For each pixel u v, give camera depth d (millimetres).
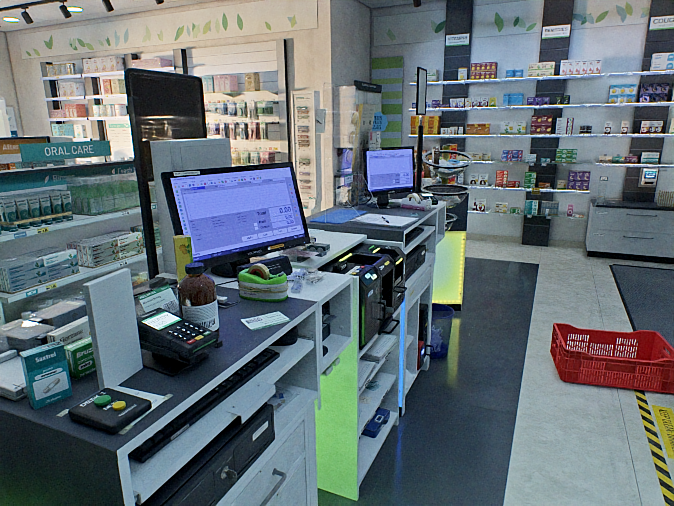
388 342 2181
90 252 2761
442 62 5839
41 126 7353
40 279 2498
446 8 5599
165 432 894
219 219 1492
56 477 802
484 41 5589
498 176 5682
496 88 5658
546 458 2142
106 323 855
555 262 5127
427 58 5900
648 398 2594
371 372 1961
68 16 5386
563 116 5438
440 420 2426
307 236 1726
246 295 1325
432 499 1917
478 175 5793
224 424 963
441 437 2295
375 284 1788
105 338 855
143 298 1174
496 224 6043
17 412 813
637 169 5198
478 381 2787
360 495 1943
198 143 1541
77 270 2693
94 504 773
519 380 2792
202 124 1760
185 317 1029
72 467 773
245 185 1571
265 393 1050
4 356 973
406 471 2073
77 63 6694
